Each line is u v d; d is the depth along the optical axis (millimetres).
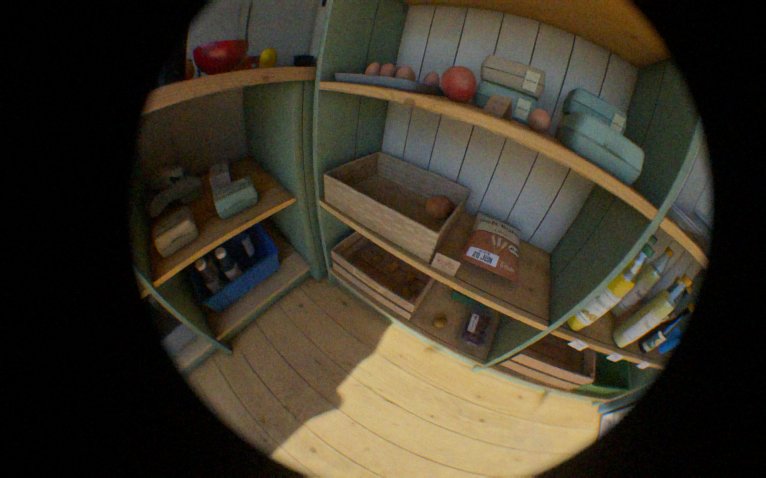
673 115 133
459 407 498
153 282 161
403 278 845
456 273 475
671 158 146
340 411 414
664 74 136
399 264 906
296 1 496
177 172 343
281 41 585
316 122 461
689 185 231
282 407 345
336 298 815
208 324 377
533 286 472
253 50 498
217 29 293
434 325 691
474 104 429
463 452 330
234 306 501
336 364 567
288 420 313
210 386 248
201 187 454
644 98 225
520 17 350
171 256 242
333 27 332
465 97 357
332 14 305
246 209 481
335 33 348
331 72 413
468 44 464
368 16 386
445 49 502
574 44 315
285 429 278
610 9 128
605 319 375
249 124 637
